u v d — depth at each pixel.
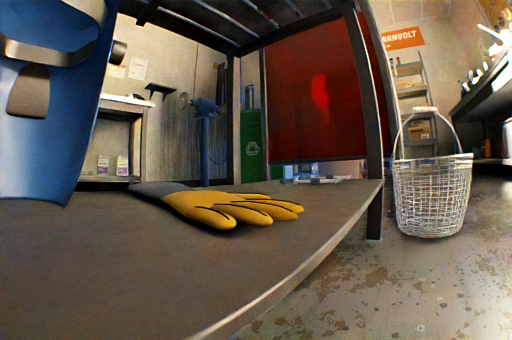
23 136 0.158
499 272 0.136
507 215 0.312
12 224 0.074
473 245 0.288
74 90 0.210
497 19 0.728
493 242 0.240
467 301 0.137
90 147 1.608
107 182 1.722
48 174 0.182
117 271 0.076
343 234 0.160
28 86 0.158
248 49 0.969
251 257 0.114
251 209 0.170
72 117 0.207
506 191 0.529
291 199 0.330
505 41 0.470
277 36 0.856
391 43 2.891
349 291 0.314
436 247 0.375
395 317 0.196
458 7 1.537
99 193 0.322
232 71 1.020
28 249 0.057
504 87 0.635
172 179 2.355
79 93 0.211
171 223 0.183
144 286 0.069
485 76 0.834
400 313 0.200
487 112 1.255
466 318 0.105
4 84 0.117
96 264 0.076
